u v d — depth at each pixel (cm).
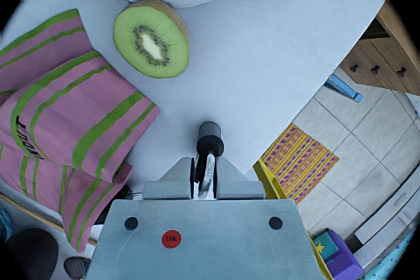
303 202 148.7
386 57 69.2
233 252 7.9
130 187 21.6
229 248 8.0
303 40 16.4
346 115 125.4
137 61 15.0
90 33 16.4
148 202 9.8
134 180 21.2
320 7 15.4
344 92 59.2
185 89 18.0
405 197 133.4
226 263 7.5
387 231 132.5
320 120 126.9
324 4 15.3
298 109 18.4
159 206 9.6
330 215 153.2
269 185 73.5
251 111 18.5
